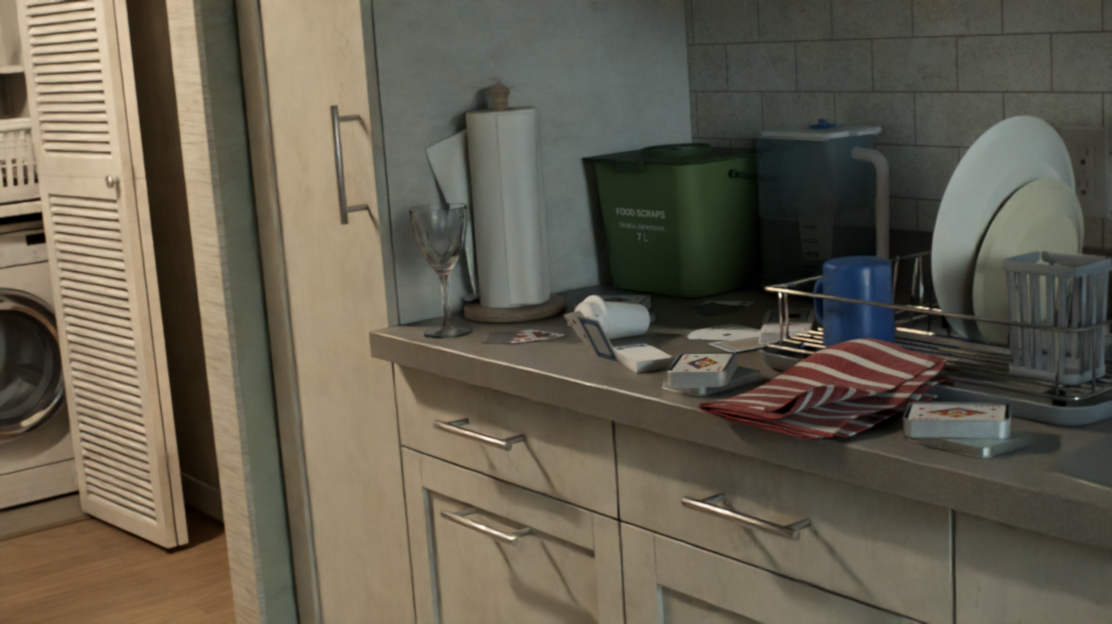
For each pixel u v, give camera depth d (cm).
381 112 216.5
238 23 243.0
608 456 184.6
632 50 242.5
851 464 147.9
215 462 432.8
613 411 176.5
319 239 235.2
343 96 222.0
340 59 220.9
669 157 226.8
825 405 158.6
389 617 238.2
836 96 225.5
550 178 235.7
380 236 218.9
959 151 209.4
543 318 219.3
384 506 231.6
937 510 144.7
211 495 436.2
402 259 221.3
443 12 220.6
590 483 188.5
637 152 238.1
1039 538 135.8
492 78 227.1
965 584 143.5
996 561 140.1
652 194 226.1
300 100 232.5
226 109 246.1
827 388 153.9
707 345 194.8
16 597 383.8
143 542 420.3
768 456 157.0
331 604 253.8
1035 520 131.5
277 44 235.4
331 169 228.5
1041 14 195.3
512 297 219.6
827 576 158.1
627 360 185.4
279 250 245.6
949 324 175.8
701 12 245.1
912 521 147.5
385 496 230.8
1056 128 196.5
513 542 197.0
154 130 427.4
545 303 221.9
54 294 433.2
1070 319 182.4
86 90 400.5
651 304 224.2
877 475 145.4
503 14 226.9
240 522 259.9
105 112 393.4
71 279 426.7
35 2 409.7
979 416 144.5
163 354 401.3
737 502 167.4
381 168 217.7
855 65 221.5
